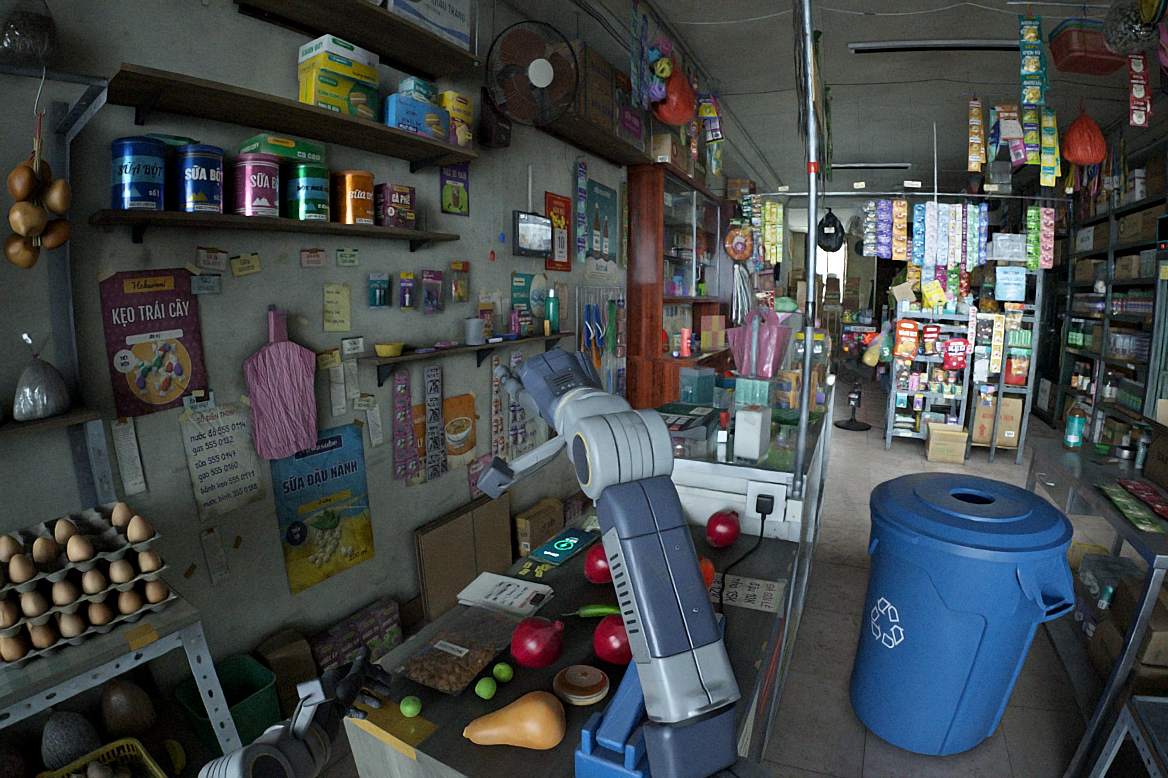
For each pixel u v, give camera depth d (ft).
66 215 2.832
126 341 3.411
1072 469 4.741
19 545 1.920
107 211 2.871
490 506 7.612
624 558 1.222
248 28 3.872
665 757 1.077
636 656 1.210
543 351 9.003
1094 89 9.113
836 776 4.047
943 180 20.374
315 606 5.215
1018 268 11.454
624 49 8.938
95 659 1.901
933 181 20.789
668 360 11.623
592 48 8.032
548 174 8.633
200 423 4.042
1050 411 16.689
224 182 3.999
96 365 3.215
